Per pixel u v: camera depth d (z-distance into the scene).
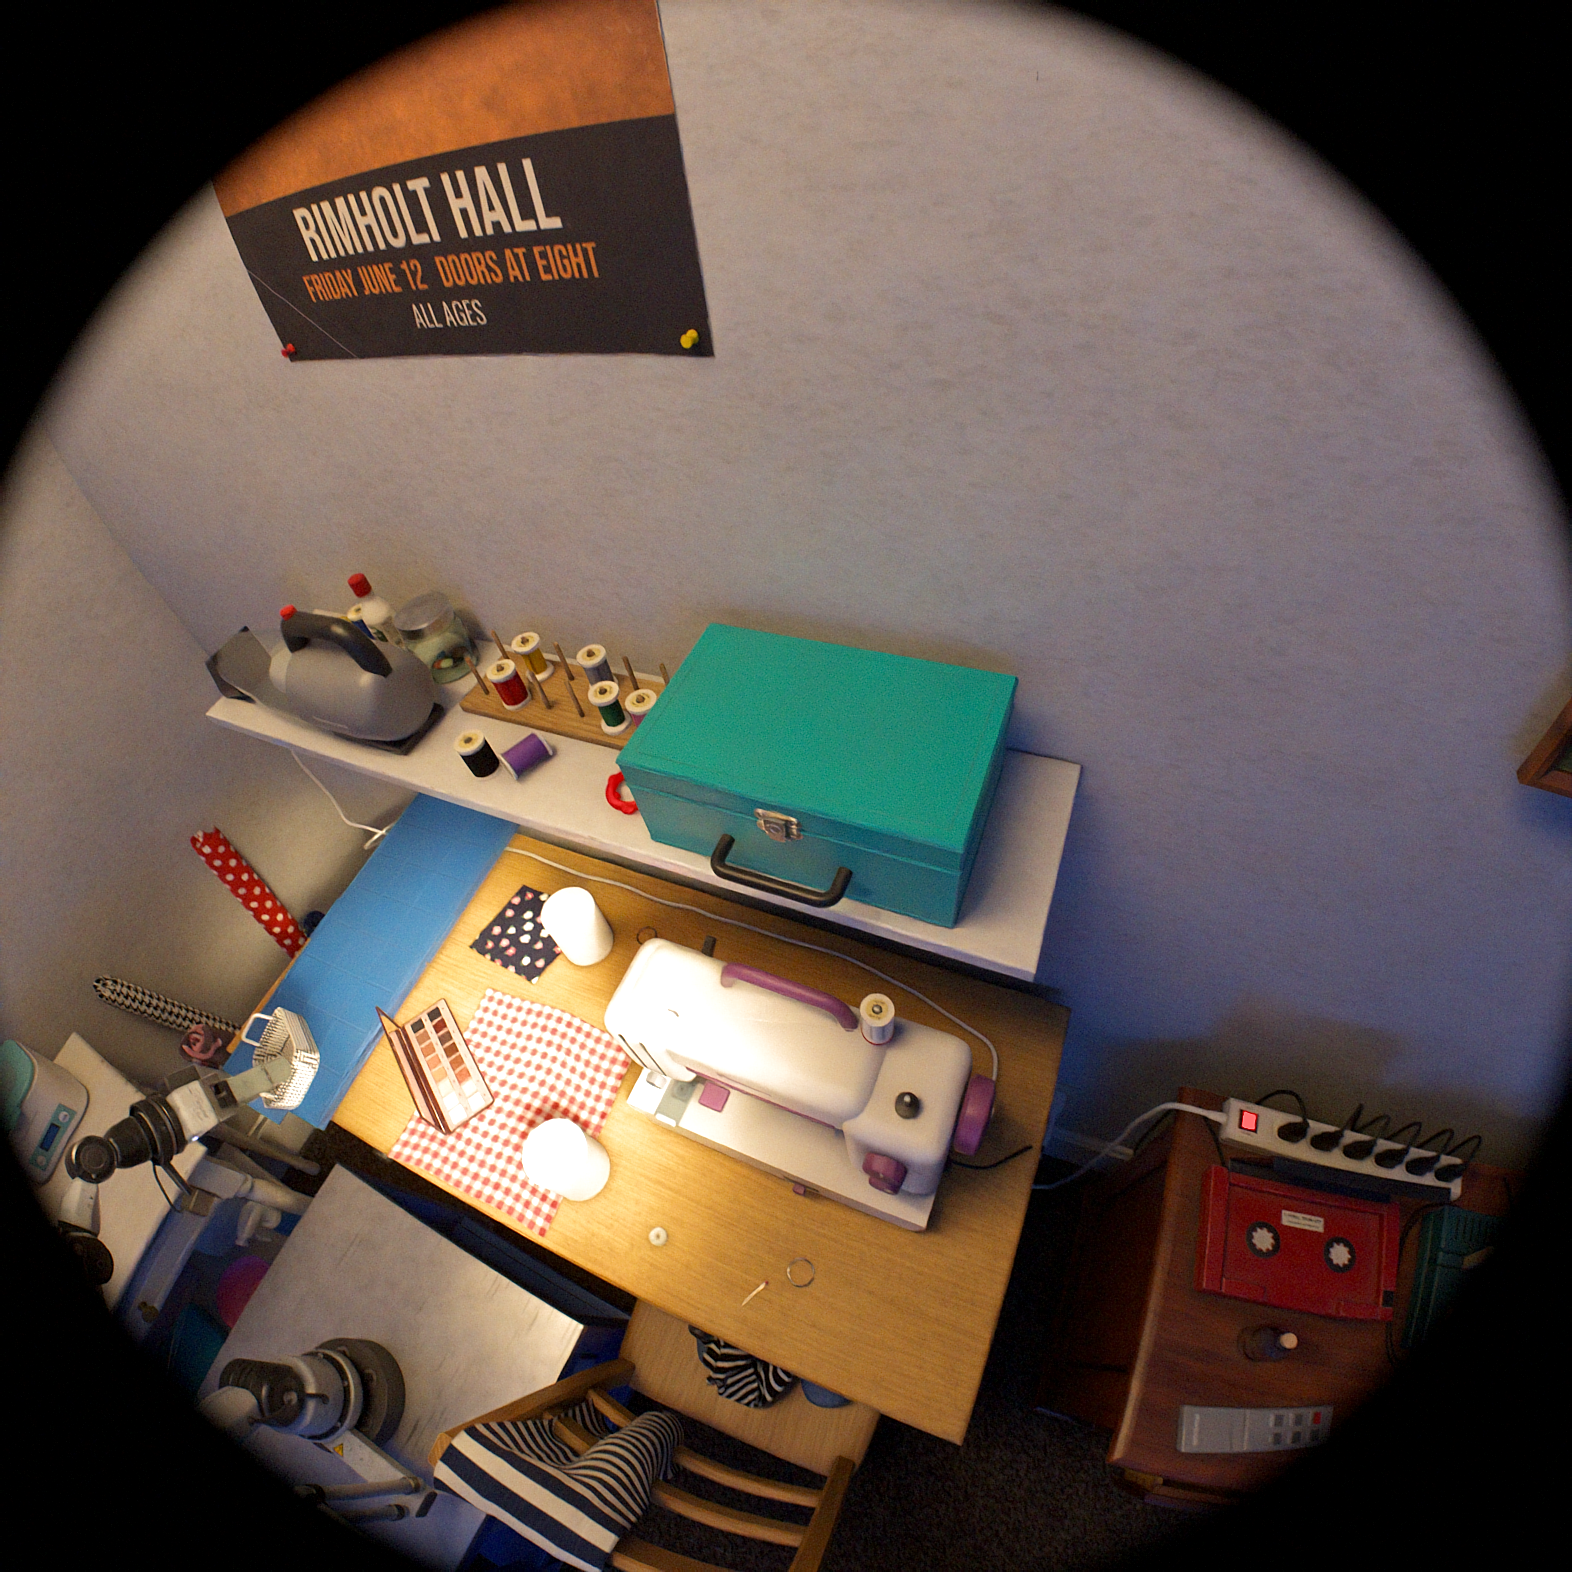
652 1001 0.716
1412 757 0.492
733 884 0.611
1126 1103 1.179
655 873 1.201
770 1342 0.753
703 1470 0.778
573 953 1.036
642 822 0.657
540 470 0.621
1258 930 0.712
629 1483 0.629
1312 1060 0.857
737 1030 0.687
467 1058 0.995
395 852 1.216
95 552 1.040
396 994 1.051
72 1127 0.968
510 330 0.519
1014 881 0.573
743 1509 1.177
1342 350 0.331
